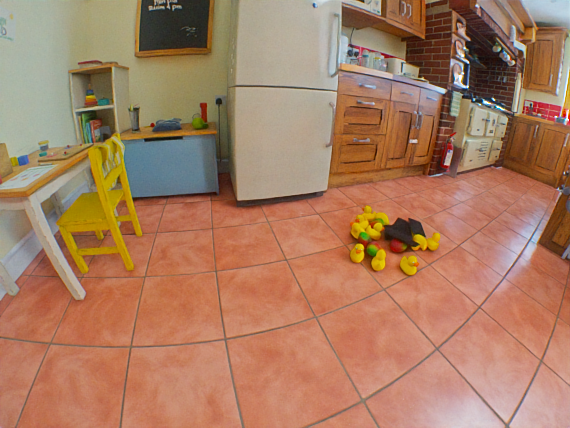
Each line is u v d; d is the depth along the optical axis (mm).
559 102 1749
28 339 286
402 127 1637
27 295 410
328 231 1115
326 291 735
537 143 1887
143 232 958
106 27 1106
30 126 642
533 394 204
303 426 293
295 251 958
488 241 926
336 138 1436
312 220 1214
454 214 1249
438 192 1598
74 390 238
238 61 978
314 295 717
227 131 1653
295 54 1051
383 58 1949
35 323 341
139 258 783
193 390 351
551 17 1375
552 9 1234
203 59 1478
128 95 1321
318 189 1389
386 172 1797
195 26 1354
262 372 431
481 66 2339
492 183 1818
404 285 733
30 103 629
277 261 891
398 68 1663
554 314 393
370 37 1870
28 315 350
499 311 506
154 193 1266
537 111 2069
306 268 855
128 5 1112
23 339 277
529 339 356
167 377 367
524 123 2056
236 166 1158
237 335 540
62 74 866
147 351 422
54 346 313
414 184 1756
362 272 825
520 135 2138
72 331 384
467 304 580
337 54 1077
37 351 272
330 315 629
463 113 1780
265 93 1071
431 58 1766
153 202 1254
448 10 1433
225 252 915
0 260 391
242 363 451
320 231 1114
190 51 1352
